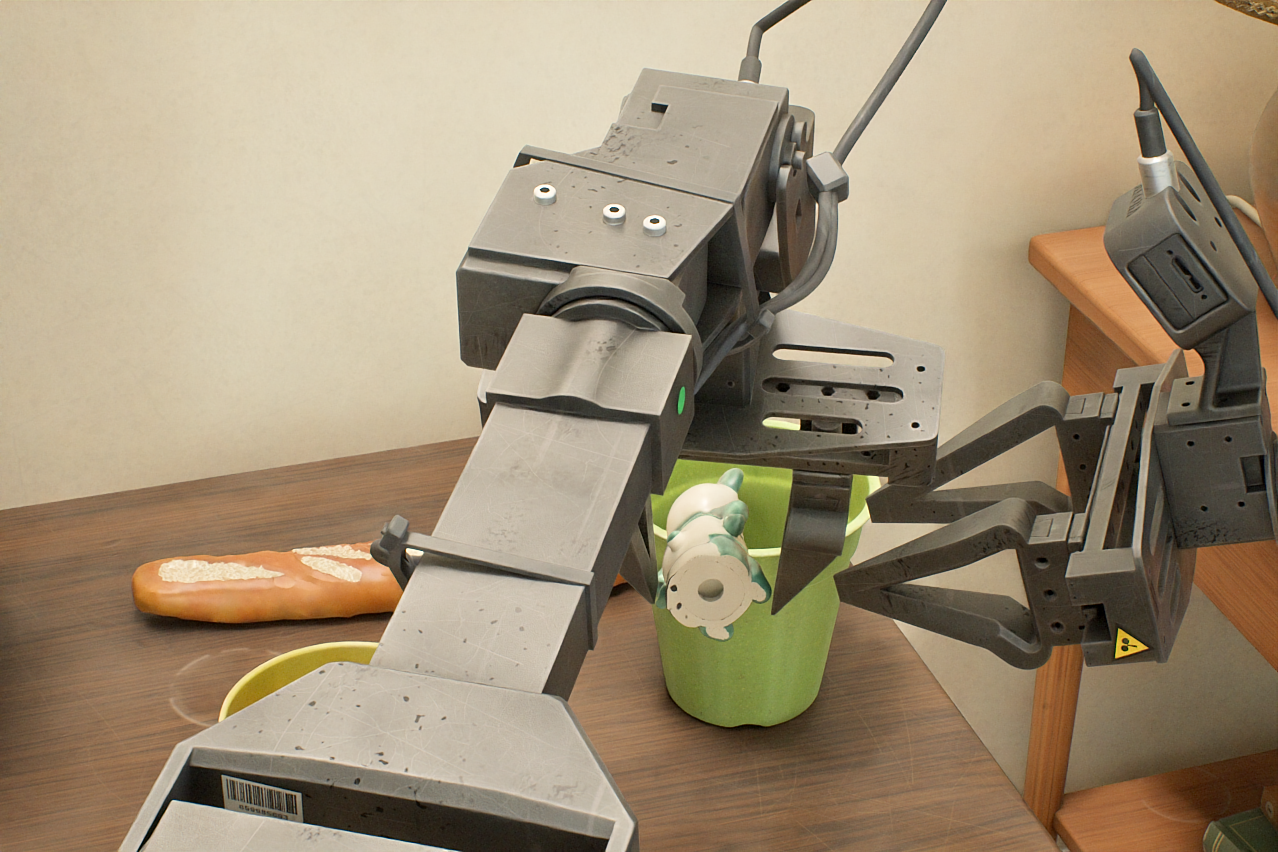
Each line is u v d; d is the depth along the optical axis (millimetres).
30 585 1213
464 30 1322
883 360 1517
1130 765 1759
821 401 787
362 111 1327
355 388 1408
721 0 1362
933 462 787
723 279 690
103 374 1354
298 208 1342
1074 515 788
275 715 524
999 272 1512
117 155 1295
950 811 1065
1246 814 1610
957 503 873
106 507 1277
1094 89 1469
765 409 786
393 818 512
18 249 1303
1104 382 1456
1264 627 1319
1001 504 792
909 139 1445
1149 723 1745
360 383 1408
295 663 1043
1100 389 1463
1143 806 1660
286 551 1241
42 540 1249
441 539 567
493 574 563
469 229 1382
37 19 1246
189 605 1171
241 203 1330
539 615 552
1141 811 1656
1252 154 1352
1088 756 1741
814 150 1428
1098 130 1484
